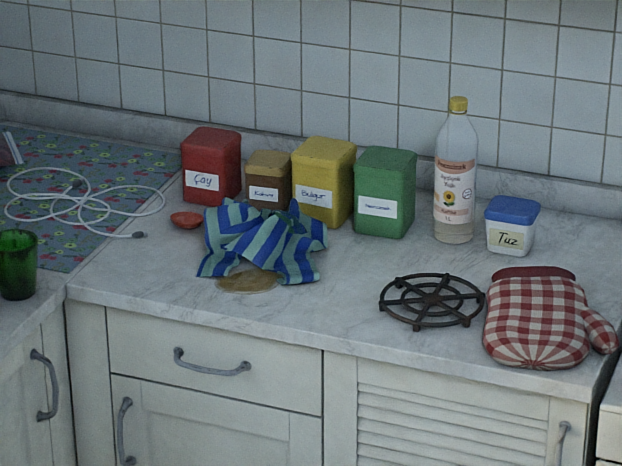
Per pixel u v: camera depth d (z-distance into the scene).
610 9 2.888
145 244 2.965
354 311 2.749
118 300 2.809
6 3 3.352
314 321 2.720
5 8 3.358
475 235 2.992
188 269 2.881
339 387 2.747
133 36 3.275
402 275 2.859
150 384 2.897
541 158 3.063
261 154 3.081
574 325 2.634
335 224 3.005
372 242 2.969
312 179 2.982
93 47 3.321
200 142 3.058
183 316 2.772
